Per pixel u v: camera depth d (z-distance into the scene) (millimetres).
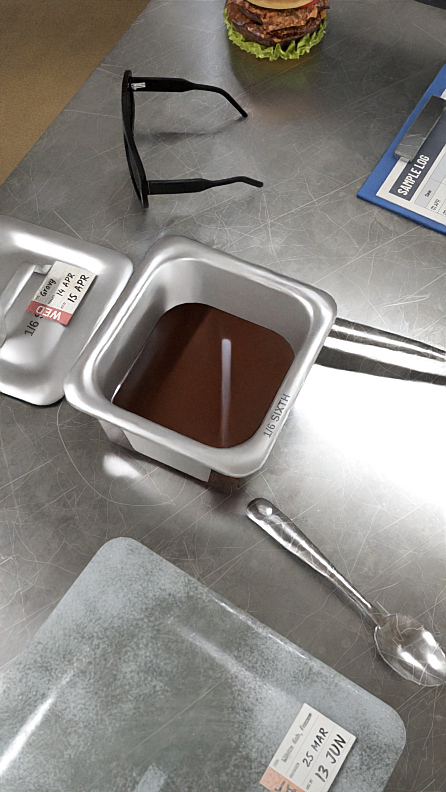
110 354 636
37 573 642
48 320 751
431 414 711
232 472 575
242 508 668
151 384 671
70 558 647
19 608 628
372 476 682
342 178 842
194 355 685
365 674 606
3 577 640
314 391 721
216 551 651
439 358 712
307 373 614
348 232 808
